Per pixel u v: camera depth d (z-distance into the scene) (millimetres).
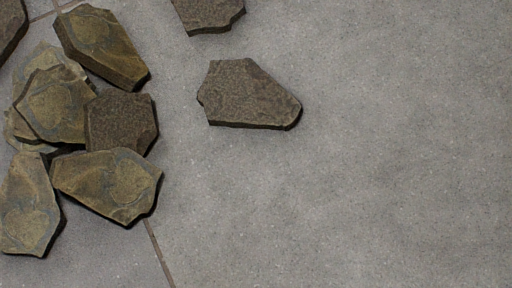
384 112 1591
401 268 1528
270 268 1546
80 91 1570
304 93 1611
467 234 1532
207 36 1651
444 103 1586
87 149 1572
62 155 1621
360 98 1601
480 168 1555
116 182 1547
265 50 1635
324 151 1584
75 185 1529
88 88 1574
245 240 1560
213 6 1636
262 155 1592
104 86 1645
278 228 1560
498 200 1540
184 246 1567
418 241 1536
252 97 1591
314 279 1536
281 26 1643
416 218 1545
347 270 1534
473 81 1591
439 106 1586
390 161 1571
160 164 1603
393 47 1617
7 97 1654
